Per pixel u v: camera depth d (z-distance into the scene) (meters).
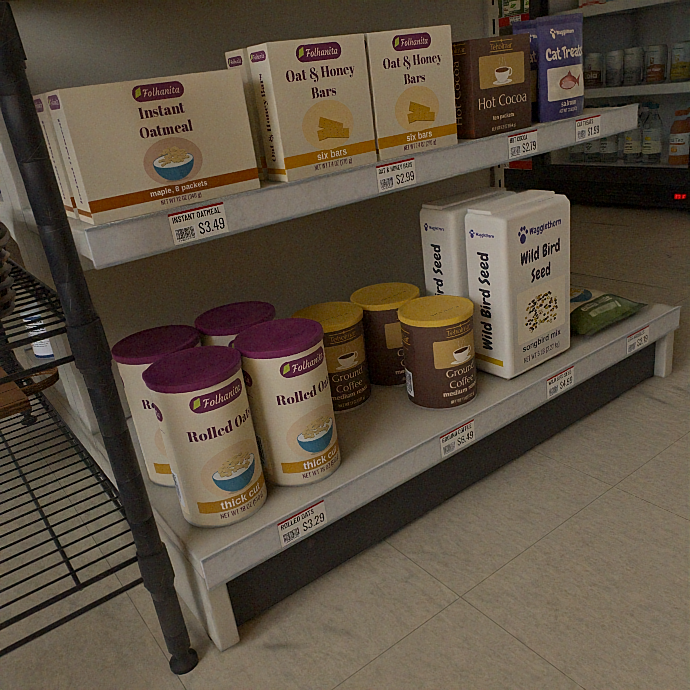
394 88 0.826
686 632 0.689
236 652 0.740
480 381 0.975
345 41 0.768
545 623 0.723
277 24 1.001
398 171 0.820
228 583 0.736
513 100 0.956
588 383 1.074
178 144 0.682
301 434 0.755
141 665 0.740
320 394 0.757
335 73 0.770
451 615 0.750
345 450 0.843
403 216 1.238
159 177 0.679
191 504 0.723
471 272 0.944
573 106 1.037
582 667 0.666
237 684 0.700
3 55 0.486
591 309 1.099
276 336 0.755
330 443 0.786
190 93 0.676
